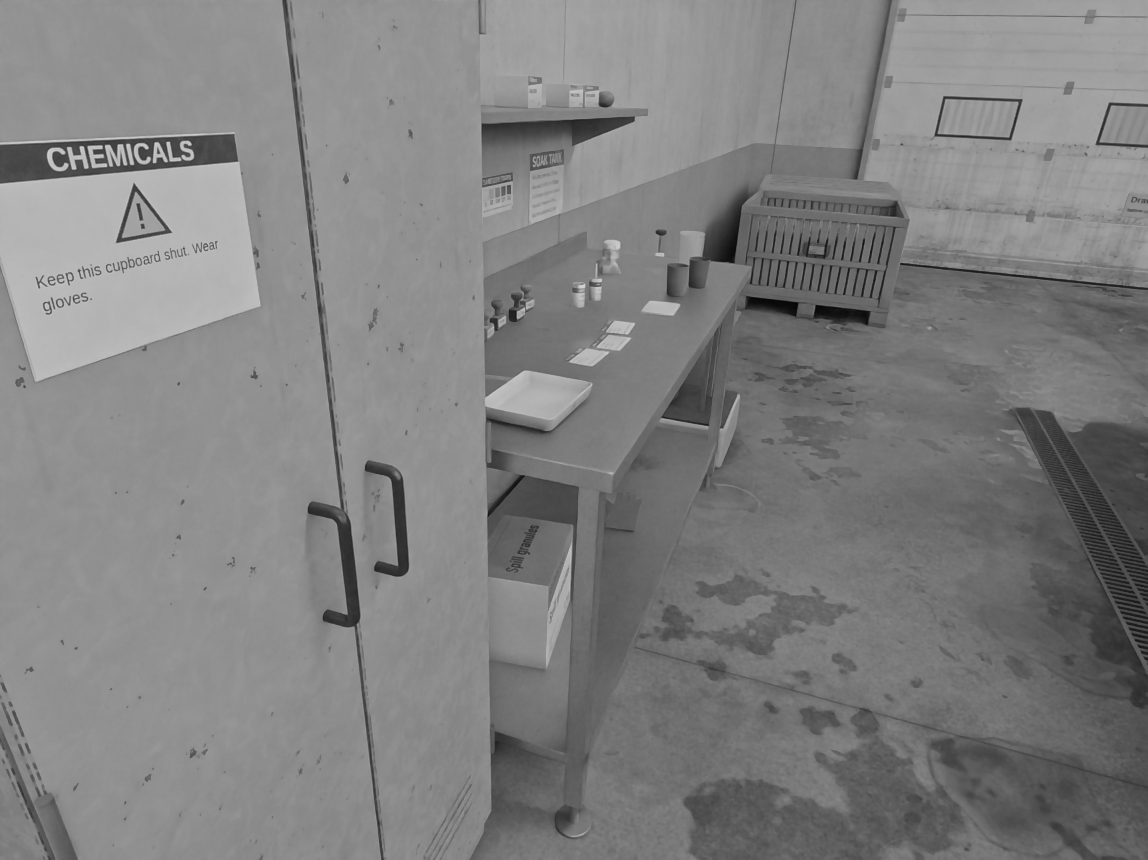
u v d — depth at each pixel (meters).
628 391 1.449
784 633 2.156
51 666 0.501
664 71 3.515
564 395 1.409
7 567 0.460
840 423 3.590
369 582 0.880
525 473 1.192
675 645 2.090
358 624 0.876
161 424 0.552
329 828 0.894
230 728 0.688
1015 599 2.351
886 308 5.105
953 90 6.504
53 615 0.496
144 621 0.570
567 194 2.568
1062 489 3.050
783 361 4.413
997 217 6.769
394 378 0.852
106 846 0.574
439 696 1.141
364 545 0.855
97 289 0.483
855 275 5.097
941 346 4.818
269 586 0.705
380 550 0.891
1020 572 2.489
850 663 2.051
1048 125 6.370
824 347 4.698
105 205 0.478
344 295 0.735
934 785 1.693
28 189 0.431
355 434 0.797
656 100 3.471
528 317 1.894
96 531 0.515
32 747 0.498
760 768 1.717
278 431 0.678
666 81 3.585
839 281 5.148
